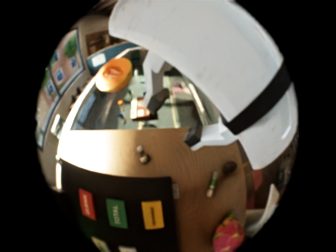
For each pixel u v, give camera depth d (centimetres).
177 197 12.5
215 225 8.2
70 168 5.5
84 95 26.6
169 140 18.9
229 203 10.9
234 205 10.2
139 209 7.6
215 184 14.0
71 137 15.3
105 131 18.5
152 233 5.7
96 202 5.5
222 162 16.6
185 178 14.8
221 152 17.9
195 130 7.0
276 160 89.2
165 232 6.2
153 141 18.5
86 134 17.1
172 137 19.3
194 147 7.5
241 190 12.1
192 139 7.0
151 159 16.4
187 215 10.6
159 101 6.4
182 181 14.5
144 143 18.0
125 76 22.0
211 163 16.5
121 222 5.1
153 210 7.6
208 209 11.0
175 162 16.4
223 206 10.8
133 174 14.4
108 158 15.2
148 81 5.6
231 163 14.4
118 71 23.0
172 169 15.7
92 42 87.1
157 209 7.8
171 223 7.3
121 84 22.4
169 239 5.3
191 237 7.1
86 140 16.2
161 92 7.1
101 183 7.5
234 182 13.7
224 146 18.8
